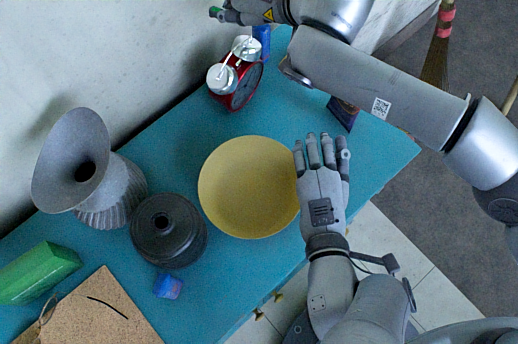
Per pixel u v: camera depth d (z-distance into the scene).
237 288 0.805
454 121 0.467
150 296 0.801
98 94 0.764
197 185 0.867
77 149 0.674
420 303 1.625
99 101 0.780
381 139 0.899
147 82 0.839
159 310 0.793
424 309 1.618
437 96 0.476
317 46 0.505
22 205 0.848
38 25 0.574
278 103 0.924
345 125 0.895
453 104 0.470
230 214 0.843
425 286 1.644
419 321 1.605
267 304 1.622
